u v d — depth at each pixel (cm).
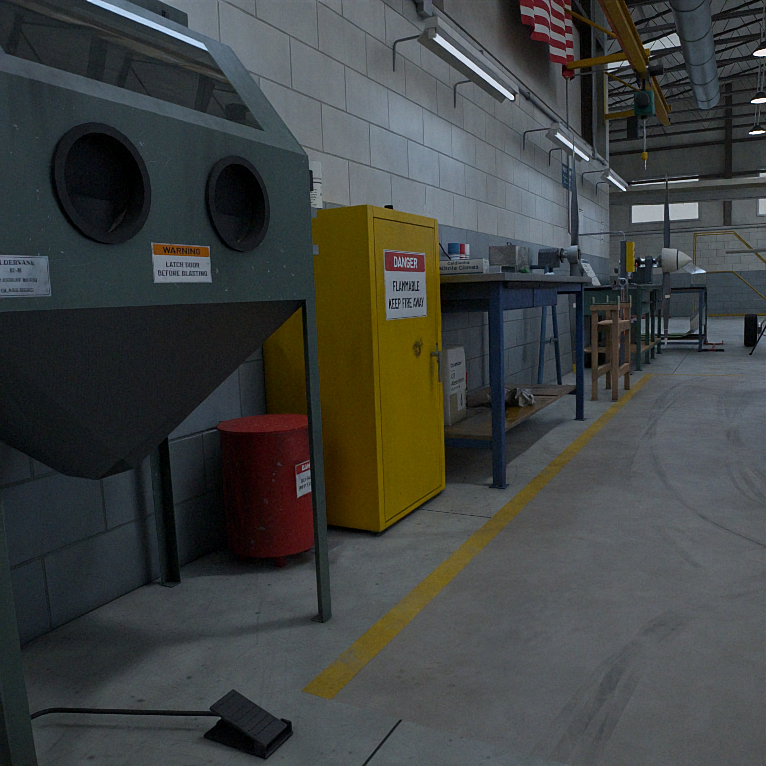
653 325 779.3
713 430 383.3
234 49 227.7
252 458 201.7
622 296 644.6
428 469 267.4
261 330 155.8
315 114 272.2
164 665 153.8
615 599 178.6
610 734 123.3
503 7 525.0
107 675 149.9
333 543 212.7
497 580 194.2
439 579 196.6
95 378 120.0
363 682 144.5
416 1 348.5
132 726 130.9
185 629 171.1
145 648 161.9
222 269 135.5
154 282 119.7
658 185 847.3
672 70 1247.9
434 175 377.8
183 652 159.6
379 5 316.7
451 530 237.7
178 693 142.3
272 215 149.3
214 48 158.6
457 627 167.4
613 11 467.8
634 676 141.9
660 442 359.2
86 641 165.9
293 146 157.4
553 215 614.8
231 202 144.6
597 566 200.8
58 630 171.9
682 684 137.9
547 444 365.8
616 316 491.4
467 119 420.4
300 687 143.4
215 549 226.8
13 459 161.6
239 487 204.5
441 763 117.7
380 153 321.5
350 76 295.3
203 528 221.4
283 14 251.2
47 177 100.2
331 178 284.2
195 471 217.6
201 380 147.8
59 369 111.6
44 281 100.4
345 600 185.2
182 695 141.5
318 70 273.1
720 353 821.7
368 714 133.0
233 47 227.3
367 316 224.1
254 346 157.4
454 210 404.9
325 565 172.4
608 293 683.5
